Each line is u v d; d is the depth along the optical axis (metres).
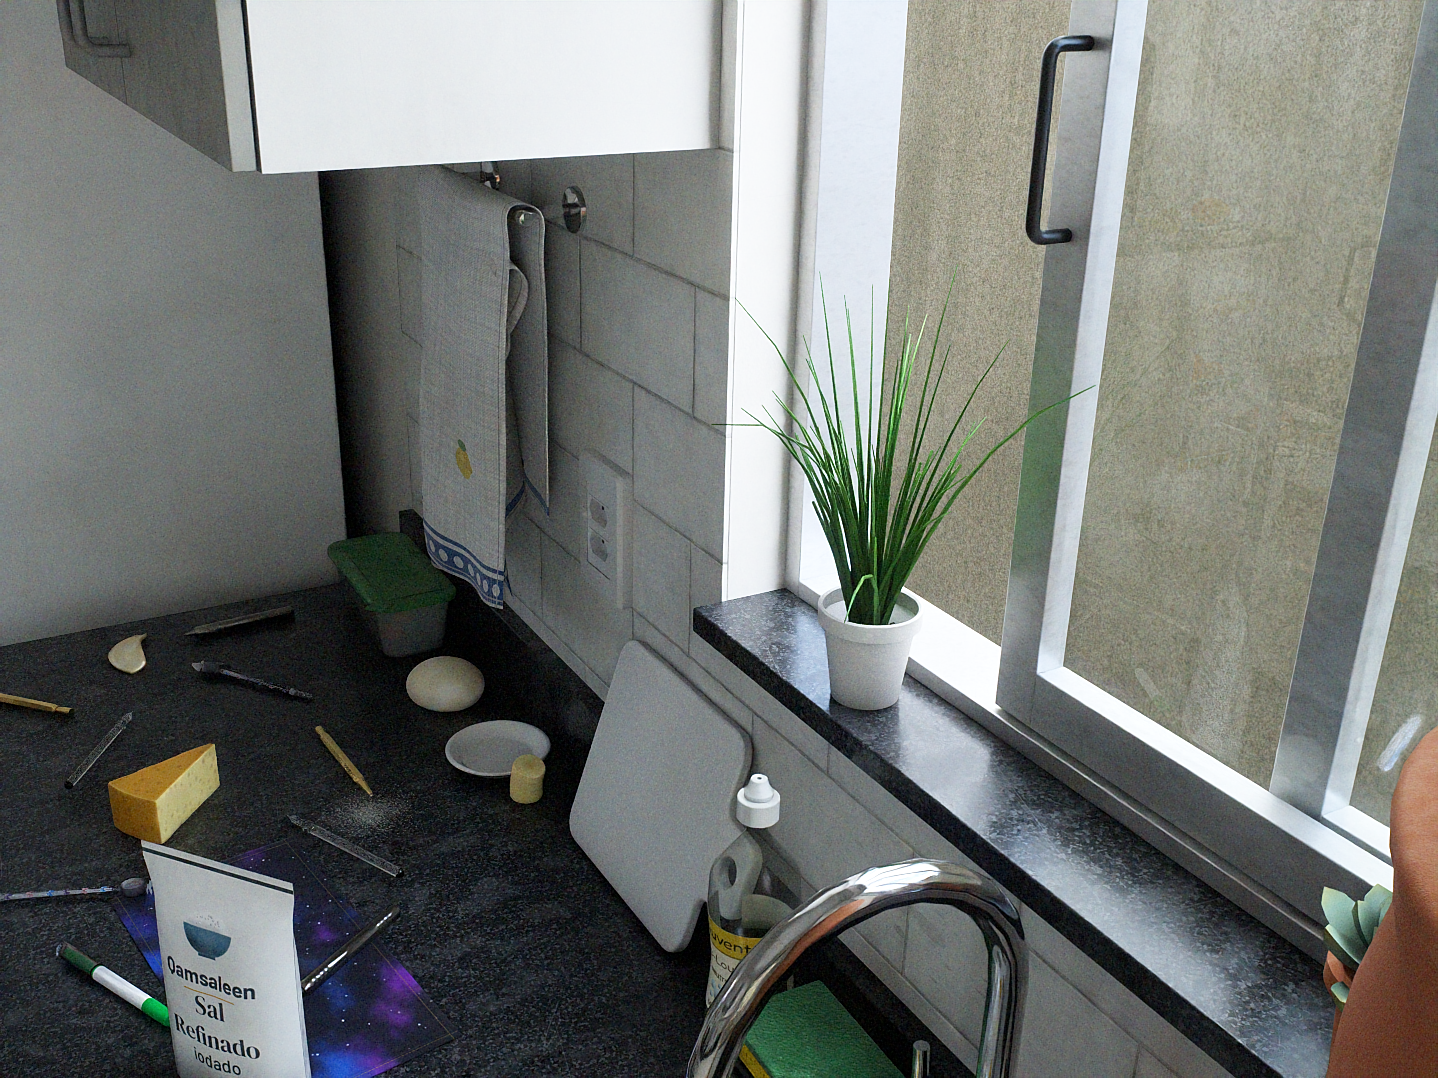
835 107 0.970
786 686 0.981
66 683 1.511
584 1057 1.029
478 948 1.136
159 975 1.094
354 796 1.329
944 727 0.929
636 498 1.200
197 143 0.909
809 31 0.962
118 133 1.585
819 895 0.659
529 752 1.396
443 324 1.301
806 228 1.007
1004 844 0.810
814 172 0.986
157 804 1.235
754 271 1.010
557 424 1.320
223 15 0.805
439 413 1.334
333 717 1.460
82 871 1.214
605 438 1.233
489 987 1.094
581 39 0.910
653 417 1.145
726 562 1.088
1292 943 0.733
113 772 1.356
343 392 1.979
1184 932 0.741
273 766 1.373
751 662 1.019
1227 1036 0.673
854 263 1.022
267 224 1.698
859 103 0.978
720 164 0.987
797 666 1.001
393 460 1.824
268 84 0.828
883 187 1.012
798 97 0.978
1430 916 0.286
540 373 1.250
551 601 1.412
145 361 1.685
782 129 0.981
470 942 1.142
